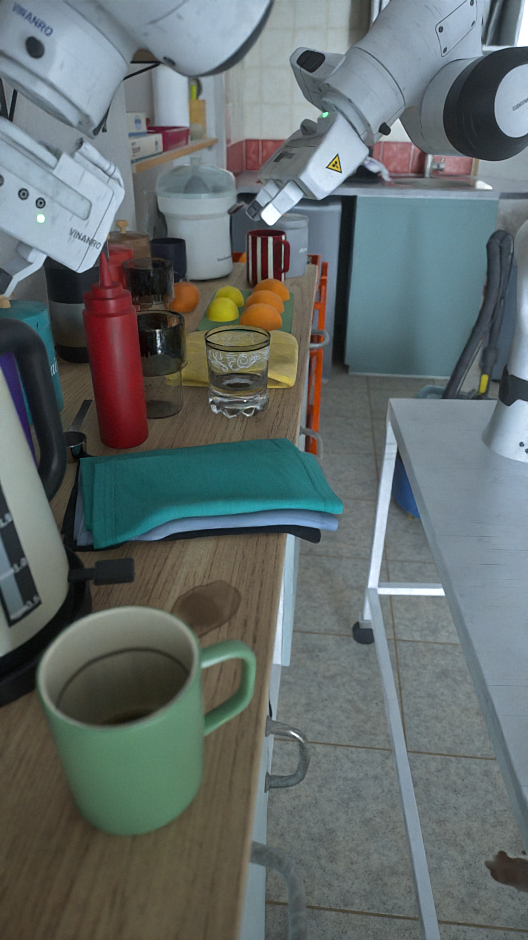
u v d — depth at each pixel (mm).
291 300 1183
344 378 3183
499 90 590
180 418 765
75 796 323
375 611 1460
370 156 3116
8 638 396
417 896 942
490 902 1107
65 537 555
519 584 797
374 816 1242
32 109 980
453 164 3204
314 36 2980
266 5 371
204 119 2407
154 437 722
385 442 1322
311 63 666
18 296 975
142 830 326
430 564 1919
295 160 650
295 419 765
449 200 2717
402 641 1646
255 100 3147
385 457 1336
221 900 306
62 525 569
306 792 1285
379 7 2764
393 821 1234
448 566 827
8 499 376
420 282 2896
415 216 2750
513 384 1035
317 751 1367
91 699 363
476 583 798
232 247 3119
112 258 972
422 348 3060
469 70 604
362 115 646
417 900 941
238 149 3069
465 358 1599
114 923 296
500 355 3070
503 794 1283
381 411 2852
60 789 354
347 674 1551
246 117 3191
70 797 340
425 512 951
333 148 601
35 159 443
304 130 684
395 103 652
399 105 658
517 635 721
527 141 630
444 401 1277
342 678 1540
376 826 1225
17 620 397
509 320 2975
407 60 635
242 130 3163
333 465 2431
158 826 329
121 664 365
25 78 405
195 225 1264
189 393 830
